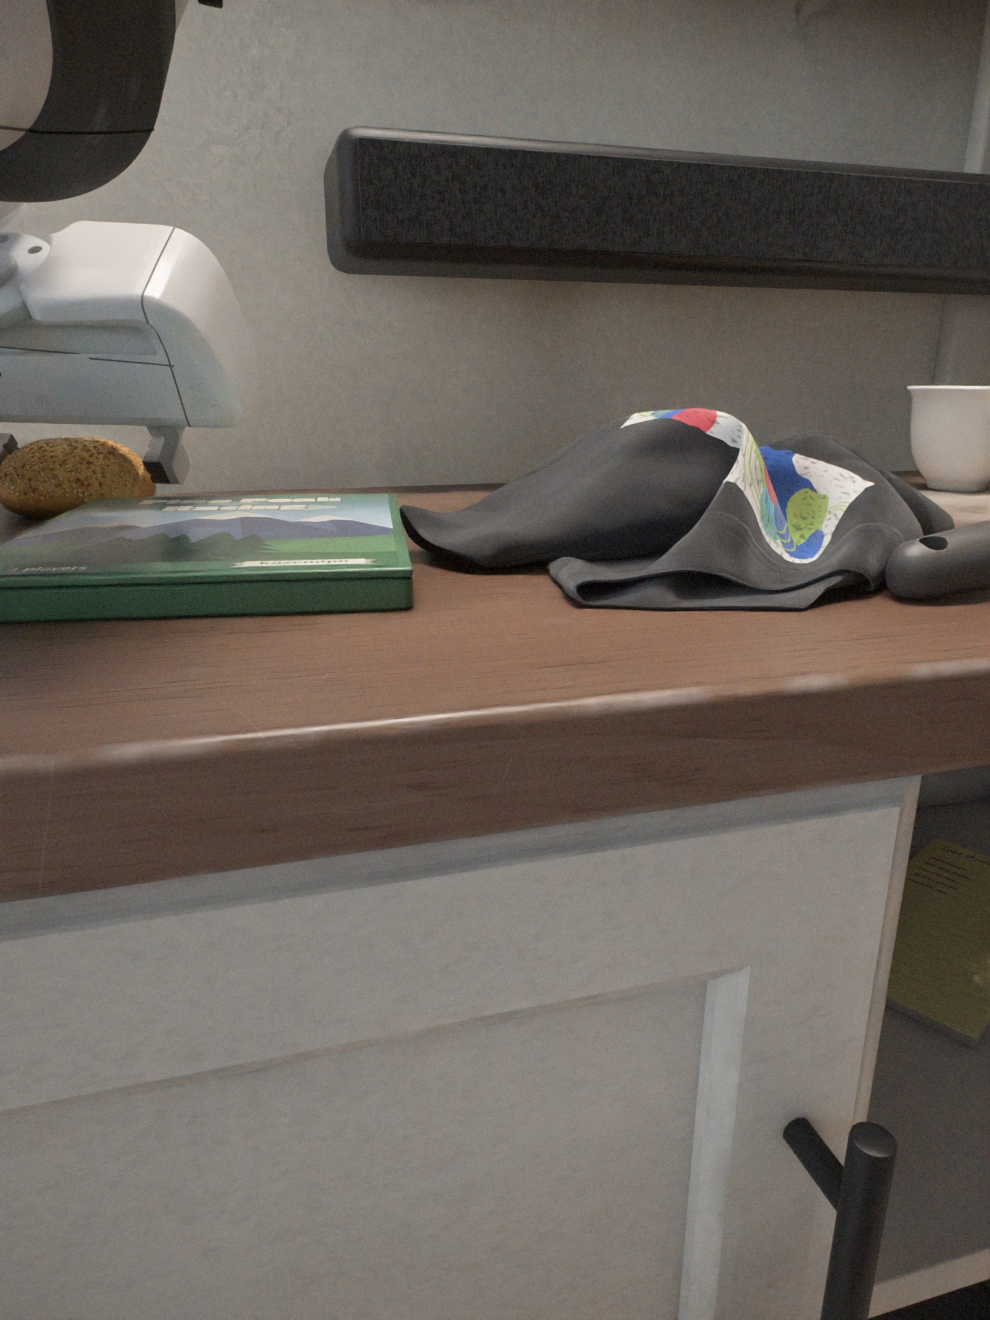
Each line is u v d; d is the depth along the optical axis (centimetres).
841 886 24.4
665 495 31.1
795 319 65.3
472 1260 25.9
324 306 56.1
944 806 74.7
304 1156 23.1
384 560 26.5
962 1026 48.5
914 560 26.6
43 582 24.4
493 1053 23.8
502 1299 26.7
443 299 58.0
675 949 23.4
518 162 47.4
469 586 29.1
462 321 58.7
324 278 55.7
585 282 60.2
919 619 25.3
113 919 18.9
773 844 23.3
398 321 57.6
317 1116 22.8
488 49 54.5
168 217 52.4
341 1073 22.7
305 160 53.5
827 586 26.8
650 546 31.5
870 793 24.1
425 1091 23.6
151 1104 21.4
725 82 59.0
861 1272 23.9
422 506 46.8
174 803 16.9
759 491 29.9
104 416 39.8
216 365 36.8
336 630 24.1
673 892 22.9
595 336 61.5
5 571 24.9
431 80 54.1
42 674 20.5
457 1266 25.8
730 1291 28.2
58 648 22.4
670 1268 28.4
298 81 52.2
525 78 55.5
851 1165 23.3
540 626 24.5
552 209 48.6
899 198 54.0
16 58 18.7
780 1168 27.2
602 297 60.9
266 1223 23.4
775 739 20.5
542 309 60.0
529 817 19.2
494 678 20.3
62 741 16.7
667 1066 25.8
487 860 21.2
